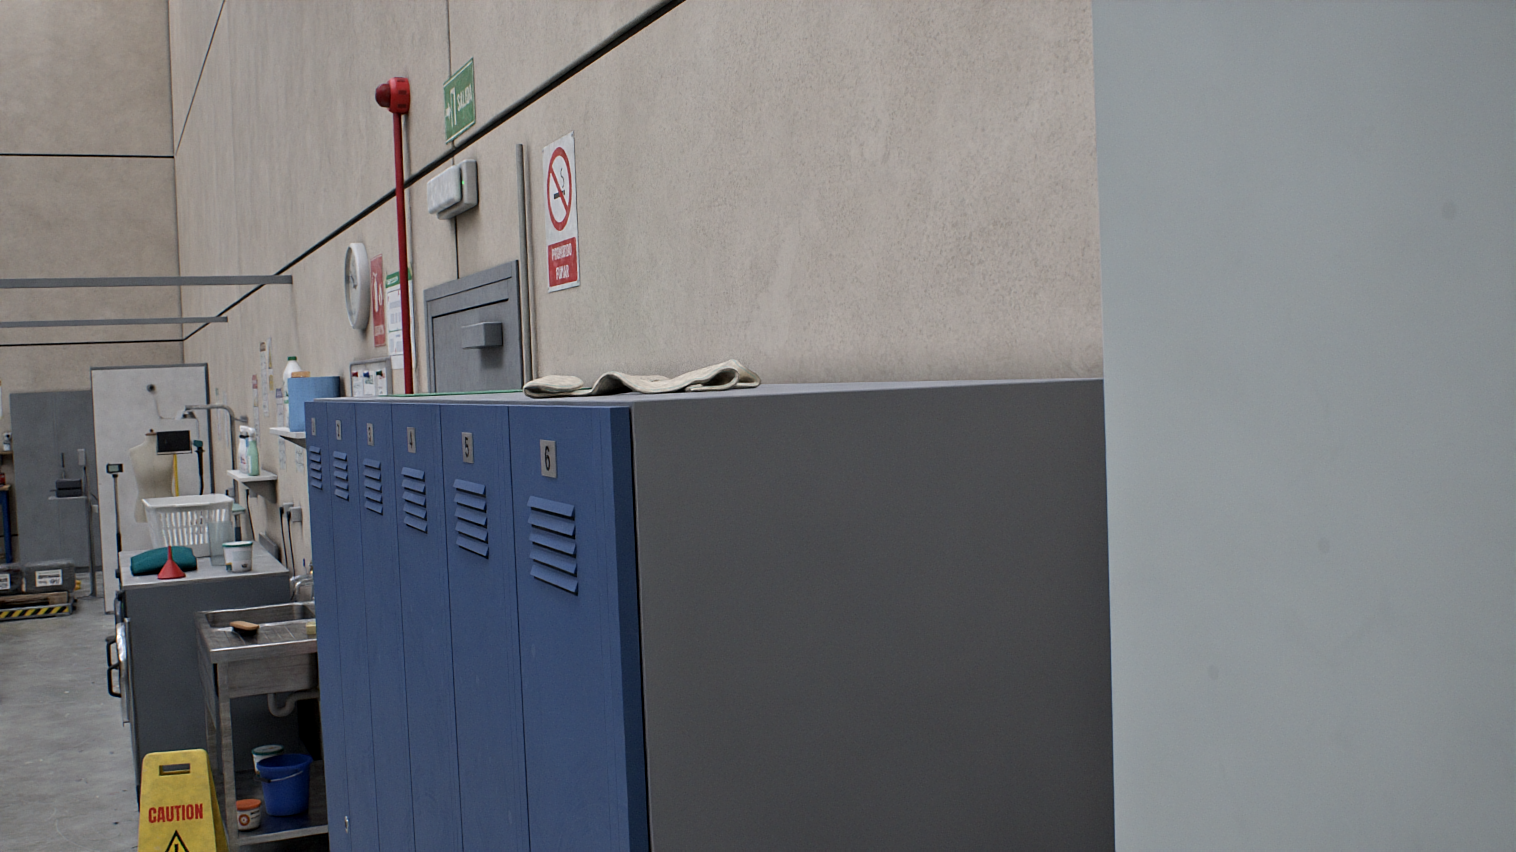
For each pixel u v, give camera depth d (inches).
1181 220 29.73
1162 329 30.45
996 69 57.69
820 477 46.30
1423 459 24.50
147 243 600.14
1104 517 51.22
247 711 244.57
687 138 87.45
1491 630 23.40
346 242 204.78
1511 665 23.08
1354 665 26.11
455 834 66.72
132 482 465.61
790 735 46.03
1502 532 23.13
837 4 69.42
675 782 44.36
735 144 81.10
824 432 46.33
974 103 59.25
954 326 61.56
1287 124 26.91
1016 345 57.50
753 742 45.47
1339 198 25.87
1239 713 28.90
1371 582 25.67
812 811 46.42
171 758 186.63
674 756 44.33
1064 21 53.52
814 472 46.21
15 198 577.94
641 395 52.65
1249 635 28.55
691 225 87.59
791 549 45.91
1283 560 27.61
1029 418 49.74
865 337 68.68
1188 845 30.48
